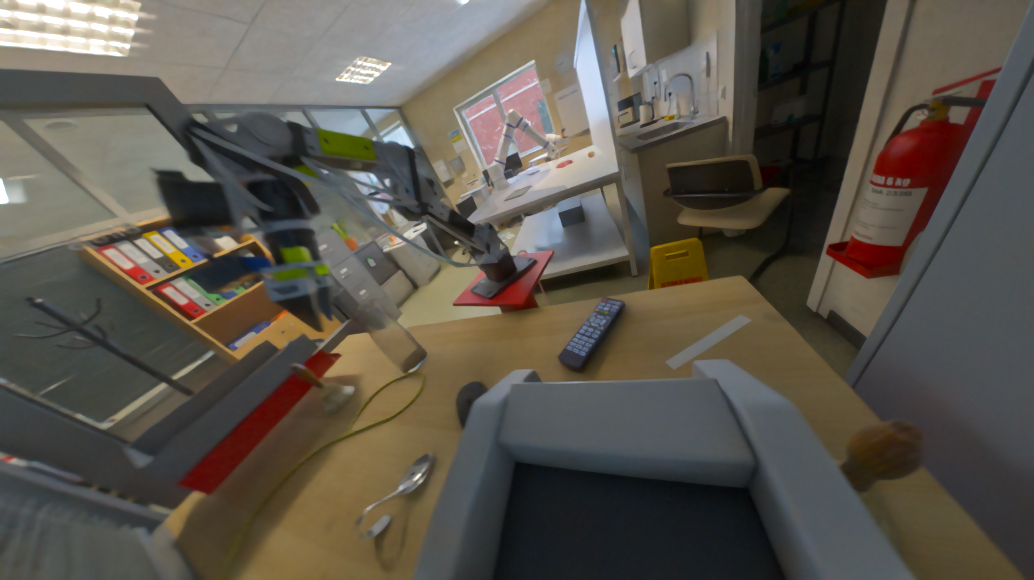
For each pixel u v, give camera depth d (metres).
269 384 0.522
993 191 0.164
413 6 2.277
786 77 1.777
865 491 0.150
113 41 1.309
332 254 2.454
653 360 0.370
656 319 0.432
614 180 1.508
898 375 0.261
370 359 0.723
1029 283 0.155
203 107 2.132
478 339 0.595
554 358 0.453
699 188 1.273
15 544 0.290
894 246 0.630
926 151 0.512
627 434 0.181
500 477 0.214
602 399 0.211
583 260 1.978
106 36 1.280
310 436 0.536
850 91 1.906
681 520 0.162
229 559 0.354
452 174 5.338
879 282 0.795
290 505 0.402
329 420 0.558
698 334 0.374
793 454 0.128
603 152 2.184
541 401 0.233
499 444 0.224
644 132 2.115
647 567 0.150
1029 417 0.164
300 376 0.537
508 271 0.711
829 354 0.948
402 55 3.029
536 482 0.218
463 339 0.620
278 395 0.532
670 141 1.649
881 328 0.274
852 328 0.924
